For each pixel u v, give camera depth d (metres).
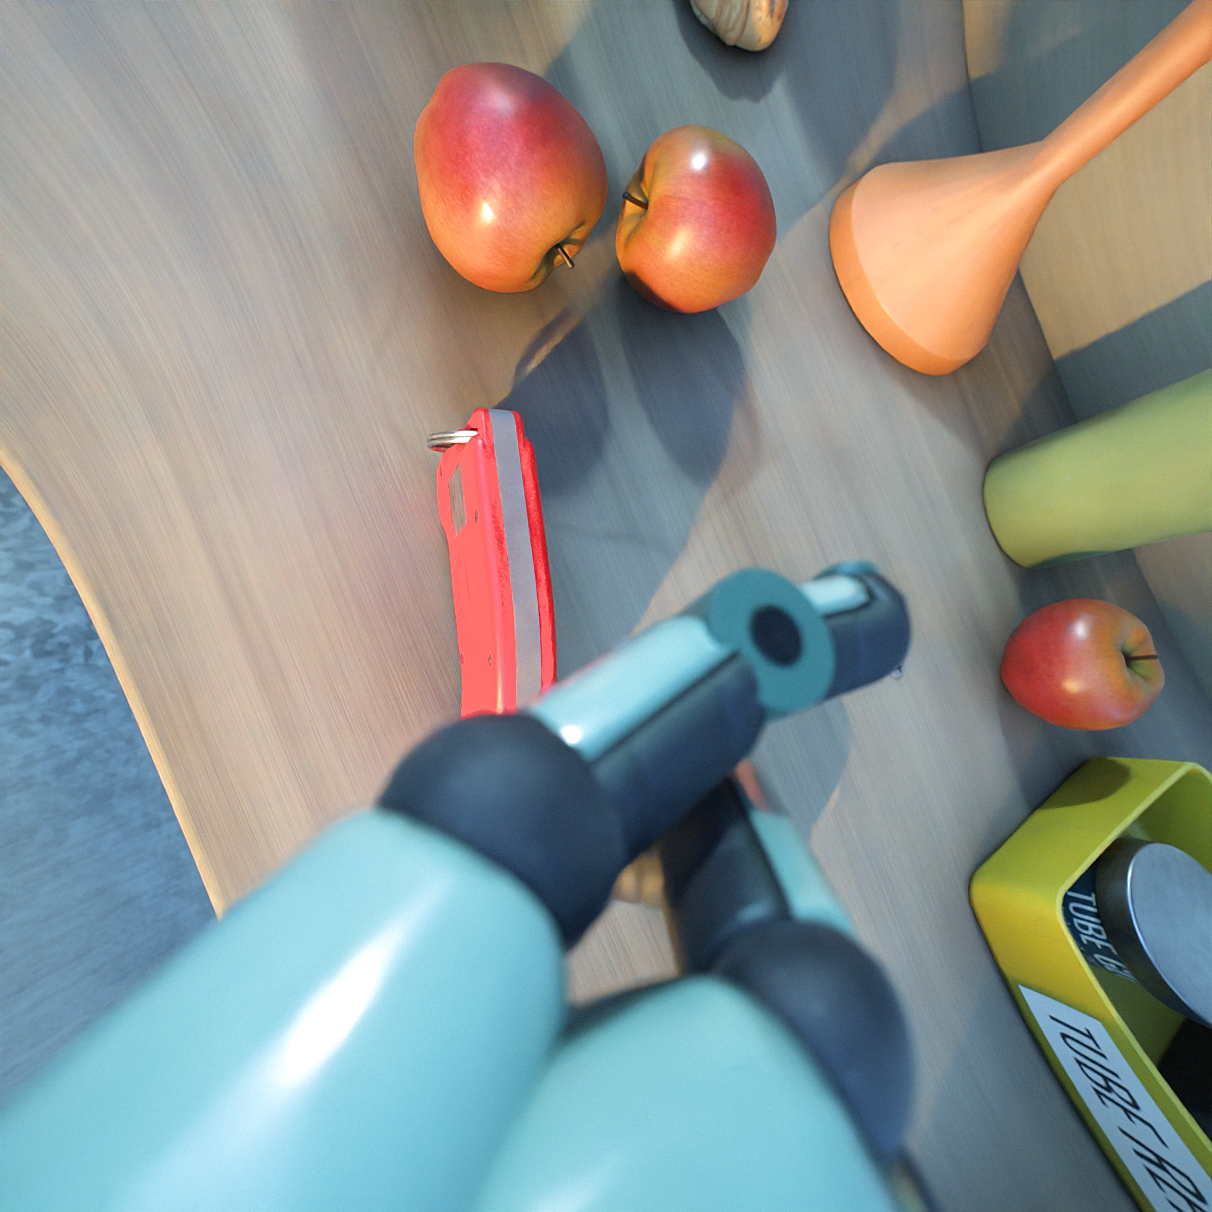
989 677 0.366
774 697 0.057
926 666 0.344
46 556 0.875
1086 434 0.347
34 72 0.214
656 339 0.301
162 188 0.219
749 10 0.345
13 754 0.832
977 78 0.462
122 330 0.205
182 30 0.233
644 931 0.246
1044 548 0.375
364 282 0.243
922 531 0.362
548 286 0.280
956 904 0.323
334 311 0.236
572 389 0.276
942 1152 0.289
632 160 0.315
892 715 0.326
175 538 0.200
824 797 0.297
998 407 0.421
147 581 0.195
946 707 0.345
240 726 0.199
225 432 0.212
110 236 0.210
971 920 0.326
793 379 0.337
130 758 0.871
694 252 0.253
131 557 0.194
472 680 0.210
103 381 0.200
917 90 0.437
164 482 0.202
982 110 0.462
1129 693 0.313
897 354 0.375
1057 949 0.293
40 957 0.819
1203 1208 0.301
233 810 0.194
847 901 0.292
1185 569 0.449
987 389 0.419
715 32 0.353
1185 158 0.408
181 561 0.200
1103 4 0.424
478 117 0.205
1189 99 0.406
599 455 0.276
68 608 0.873
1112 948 0.323
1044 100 0.440
